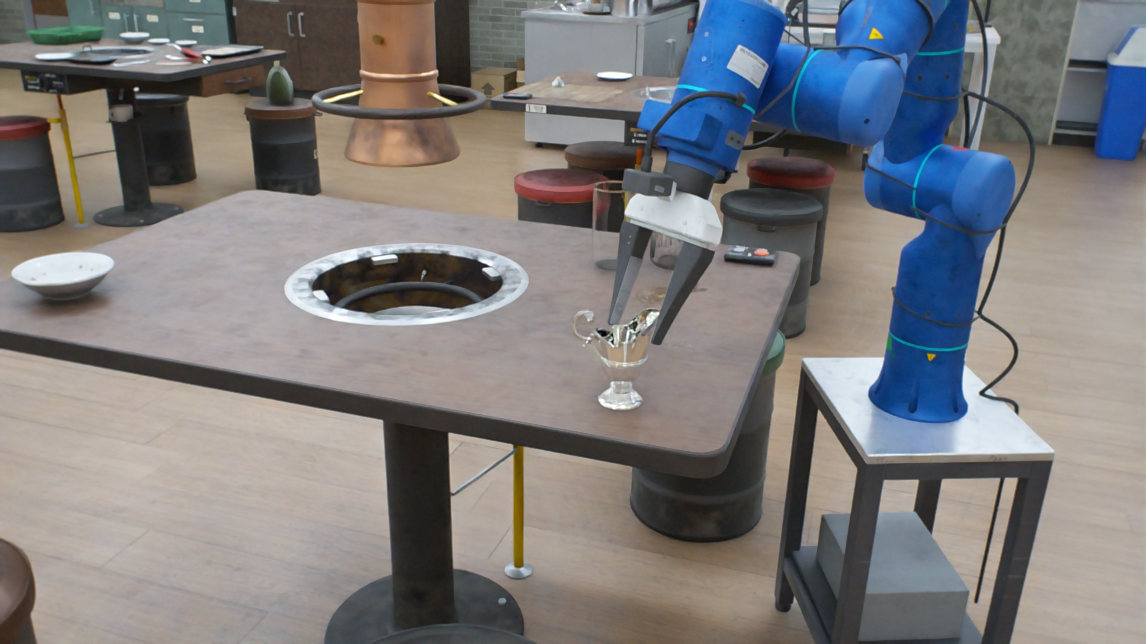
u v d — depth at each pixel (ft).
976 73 16.110
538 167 18.020
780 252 5.886
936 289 4.879
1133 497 7.841
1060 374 10.019
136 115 13.439
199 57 13.380
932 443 4.881
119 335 4.484
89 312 4.733
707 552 7.008
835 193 16.766
